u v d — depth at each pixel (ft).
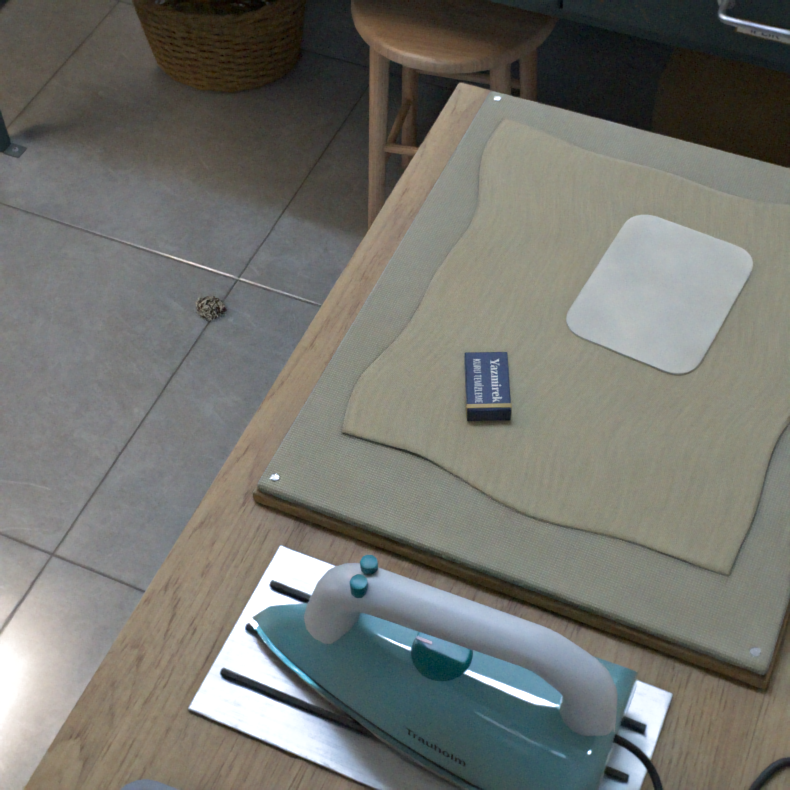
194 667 3.433
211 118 8.876
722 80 7.444
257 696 3.364
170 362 7.652
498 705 3.037
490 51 6.727
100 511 7.068
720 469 3.641
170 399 7.494
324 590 3.063
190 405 7.464
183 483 7.154
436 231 4.216
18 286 8.045
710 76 7.486
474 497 3.622
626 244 4.138
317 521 3.658
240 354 7.668
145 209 8.393
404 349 3.930
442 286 4.070
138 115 8.921
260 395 7.487
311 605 3.148
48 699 6.440
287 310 7.853
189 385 7.548
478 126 4.497
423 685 3.088
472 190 4.318
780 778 3.203
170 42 8.775
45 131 8.861
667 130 7.955
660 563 3.480
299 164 8.583
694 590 3.430
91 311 7.905
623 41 9.189
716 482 3.617
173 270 8.076
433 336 3.956
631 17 6.005
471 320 3.989
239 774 3.259
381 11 6.950
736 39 5.864
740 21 5.643
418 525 3.576
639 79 8.949
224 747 3.301
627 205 4.248
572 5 6.089
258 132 8.778
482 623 2.913
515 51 6.744
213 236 8.232
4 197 8.504
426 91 8.957
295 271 8.034
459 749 3.083
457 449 3.711
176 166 8.615
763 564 3.467
